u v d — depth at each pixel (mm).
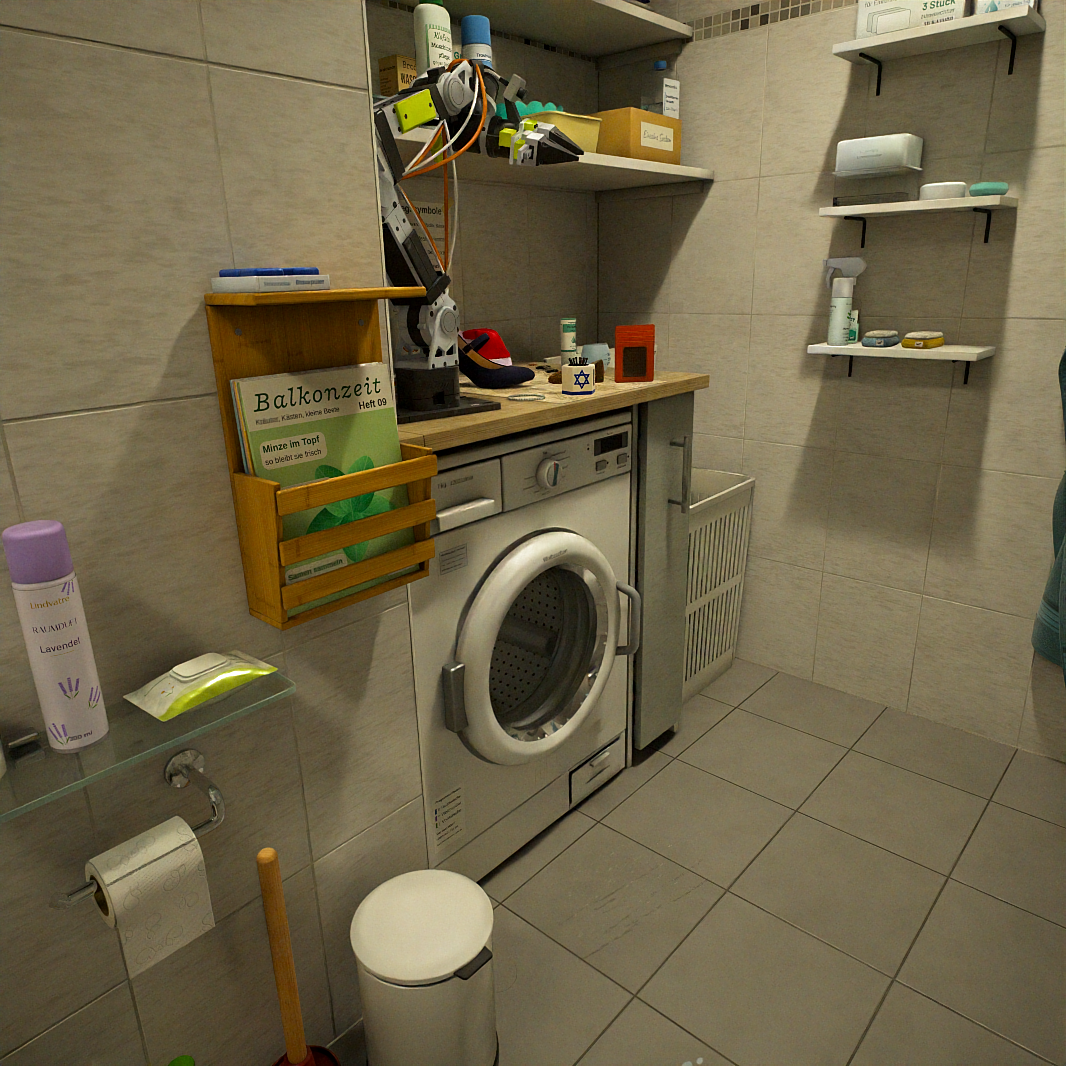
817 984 1296
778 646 2280
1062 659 1665
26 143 711
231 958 1047
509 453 1355
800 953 1355
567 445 1454
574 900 1482
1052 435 1703
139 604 866
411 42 1750
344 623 1082
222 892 1017
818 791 1771
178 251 826
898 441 1919
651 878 1531
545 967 1341
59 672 745
